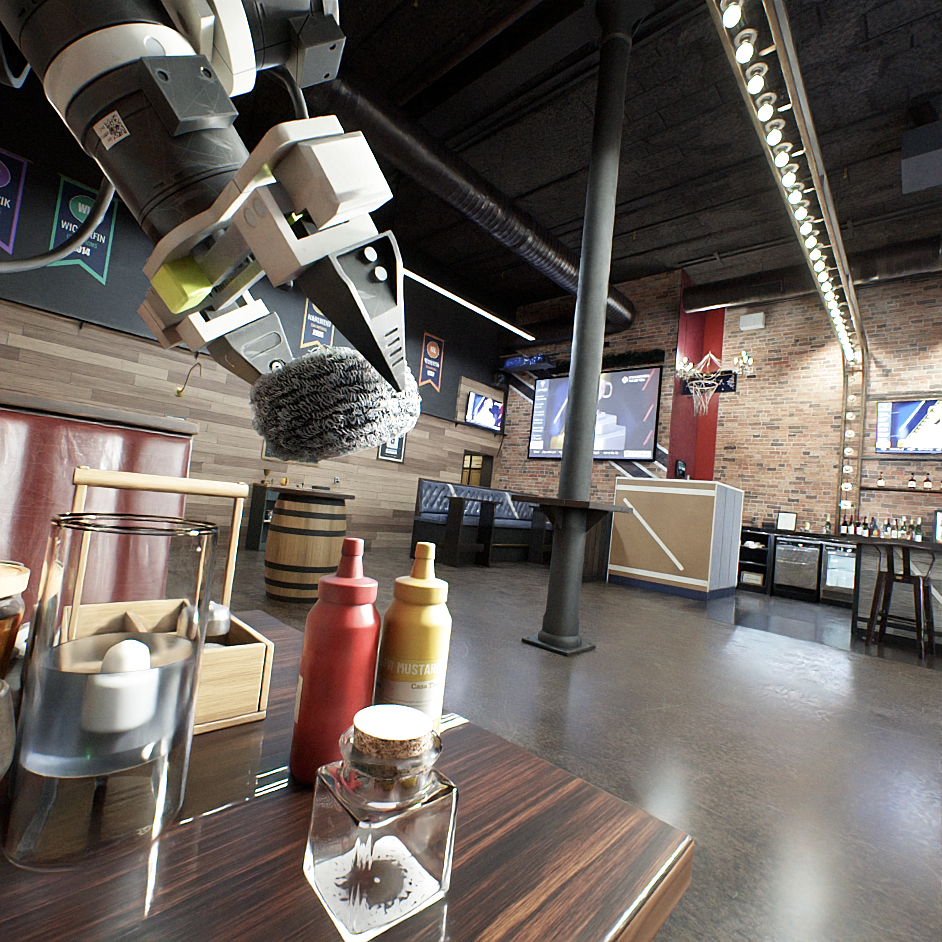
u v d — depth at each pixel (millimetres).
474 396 10147
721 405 9355
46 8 158
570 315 9762
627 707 2541
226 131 190
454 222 8134
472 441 10419
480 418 10338
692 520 6696
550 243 6758
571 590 3526
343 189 161
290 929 238
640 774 1876
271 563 3964
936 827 1721
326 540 4029
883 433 7377
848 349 7204
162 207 183
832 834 1616
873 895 1353
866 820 1719
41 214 5245
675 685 2966
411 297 9081
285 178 163
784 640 4554
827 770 2063
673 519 6872
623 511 3582
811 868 1438
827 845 1555
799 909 1274
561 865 302
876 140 5438
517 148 6265
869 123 5291
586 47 4782
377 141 4819
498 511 9091
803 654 4081
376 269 192
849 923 1244
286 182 164
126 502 1018
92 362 5608
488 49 4889
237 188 169
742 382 9147
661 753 2066
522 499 3585
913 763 2218
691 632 4498
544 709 2408
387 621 402
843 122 5007
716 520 6603
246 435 6949
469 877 284
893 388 7631
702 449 9488
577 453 3588
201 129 181
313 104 4421
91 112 169
